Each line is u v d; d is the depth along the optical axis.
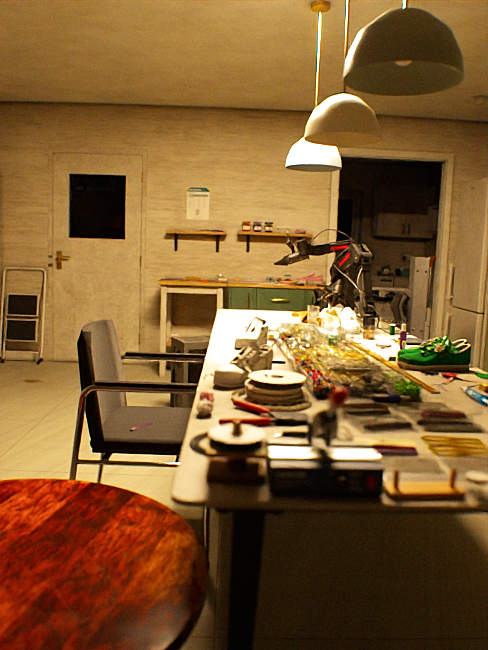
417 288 4.230
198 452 1.099
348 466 0.921
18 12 3.070
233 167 5.230
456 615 1.785
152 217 5.273
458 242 5.260
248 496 0.914
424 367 1.946
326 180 5.262
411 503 0.906
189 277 5.245
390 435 1.247
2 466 2.857
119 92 4.732
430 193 7.746
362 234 8.115
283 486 0.917
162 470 2.905
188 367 3.902
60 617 0.995
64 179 5.210
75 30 3.336
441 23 1.280
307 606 1.819
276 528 2.339
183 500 0.893
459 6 2.800
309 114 5.182
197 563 1.195
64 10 3.039
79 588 1.085
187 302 5.382
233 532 1.012
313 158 2.832
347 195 8.211
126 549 1.238
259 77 4.189
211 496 0.909
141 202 5.253
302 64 3.849
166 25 3.230
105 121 5.151
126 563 1.182
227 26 3.219
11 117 5.127
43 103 5.117
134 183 5.229
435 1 2.761
